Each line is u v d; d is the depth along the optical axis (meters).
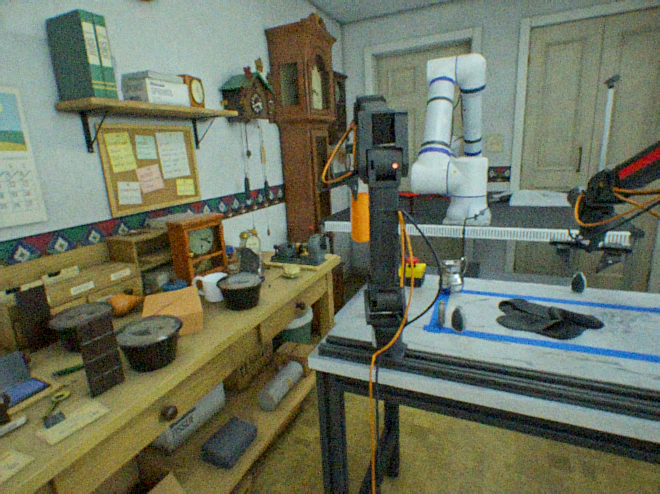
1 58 1.069
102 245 1.347
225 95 1.891
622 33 2.424
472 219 1.724
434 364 0.697
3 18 1.068
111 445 0.748
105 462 0.738
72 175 1.261
